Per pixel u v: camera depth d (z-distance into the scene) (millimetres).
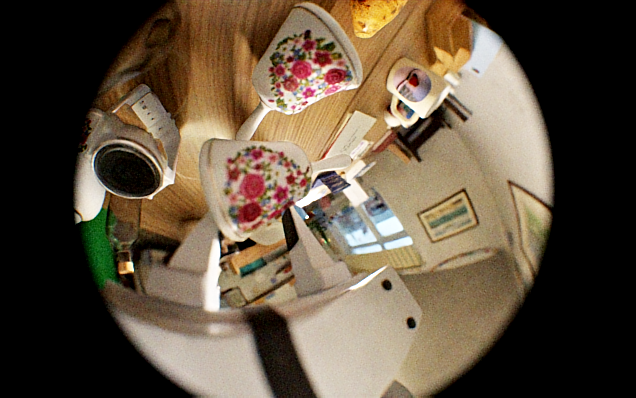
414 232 1003
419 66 77
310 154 235
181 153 73
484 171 308
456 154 524
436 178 727
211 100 60
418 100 108
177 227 139
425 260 901
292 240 70
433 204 793
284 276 2125
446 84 62
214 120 77
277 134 143
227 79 55
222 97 65
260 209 57
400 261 1139
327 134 205
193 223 153
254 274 1819
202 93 50
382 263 1389
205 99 56
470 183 462
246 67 55
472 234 451
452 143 527
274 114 114
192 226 149
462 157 484
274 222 321
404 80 105
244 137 98
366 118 209
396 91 134
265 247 536
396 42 63
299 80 50
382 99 180
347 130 216
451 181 612
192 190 117
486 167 264
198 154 90
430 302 495
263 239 343
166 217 104
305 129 164
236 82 62
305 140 188
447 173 631
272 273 2066
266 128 125
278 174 61
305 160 73
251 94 80
